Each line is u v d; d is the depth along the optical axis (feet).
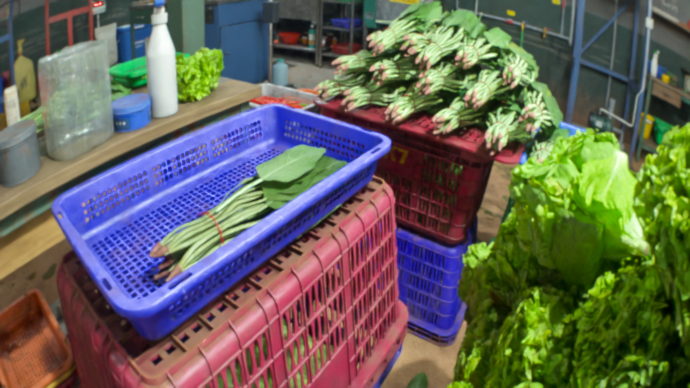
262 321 1.647
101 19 15.937
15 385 2.169
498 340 1.774
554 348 1.375
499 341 1.679
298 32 18.657
